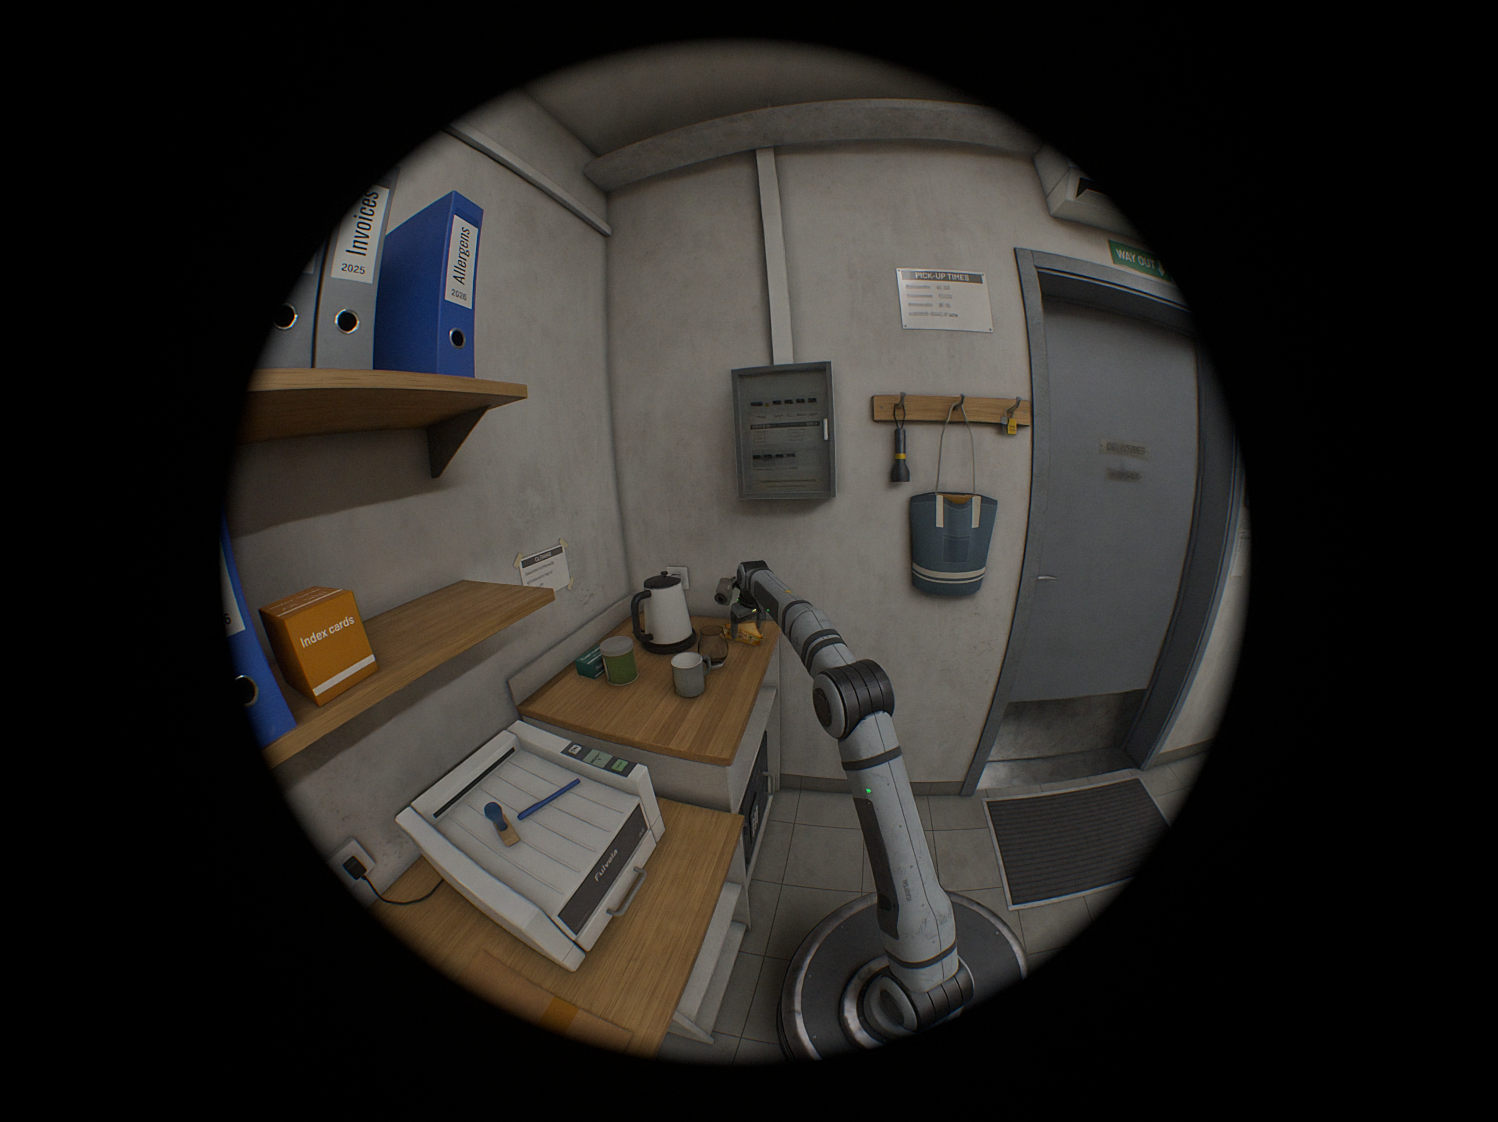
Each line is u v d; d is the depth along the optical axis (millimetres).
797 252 966
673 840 633
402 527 568
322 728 226
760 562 1064
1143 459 942
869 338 993
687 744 727
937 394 984
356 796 389
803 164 853
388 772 473
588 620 1185
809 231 933
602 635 1233
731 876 765
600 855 448
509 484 850
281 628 218
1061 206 599
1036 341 830
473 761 567
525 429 888
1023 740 1377
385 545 531
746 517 1250
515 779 582
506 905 305
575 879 396
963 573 1039
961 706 1215
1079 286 758
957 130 594
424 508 617
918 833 430
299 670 229
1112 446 982
